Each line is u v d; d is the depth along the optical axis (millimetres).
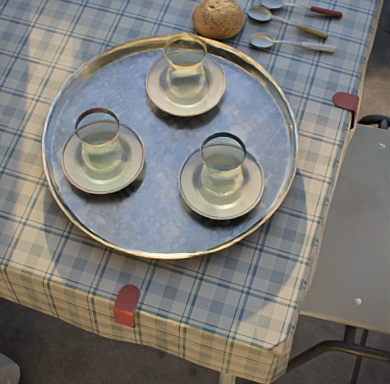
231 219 1012
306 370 1674
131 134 1053
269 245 998
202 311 958
